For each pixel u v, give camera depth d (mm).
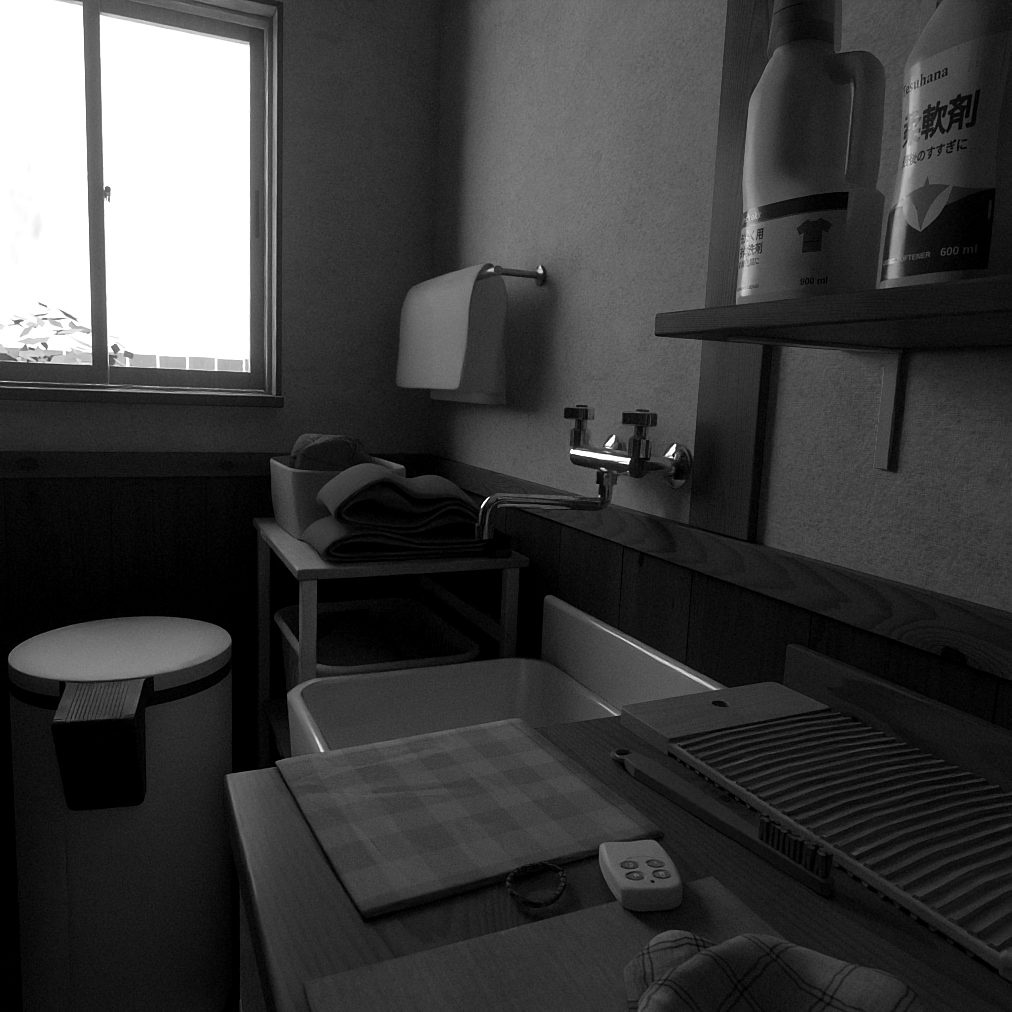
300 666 1285
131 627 1455
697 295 1002
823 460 825
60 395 1553
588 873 513
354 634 1635
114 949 1297
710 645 980
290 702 1109
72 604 1640
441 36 1789
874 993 376
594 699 1158
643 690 1070
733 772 626
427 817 563
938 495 708
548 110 1345
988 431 666
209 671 1349
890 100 745
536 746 683
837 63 633
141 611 1696
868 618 756
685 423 1029
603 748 694
